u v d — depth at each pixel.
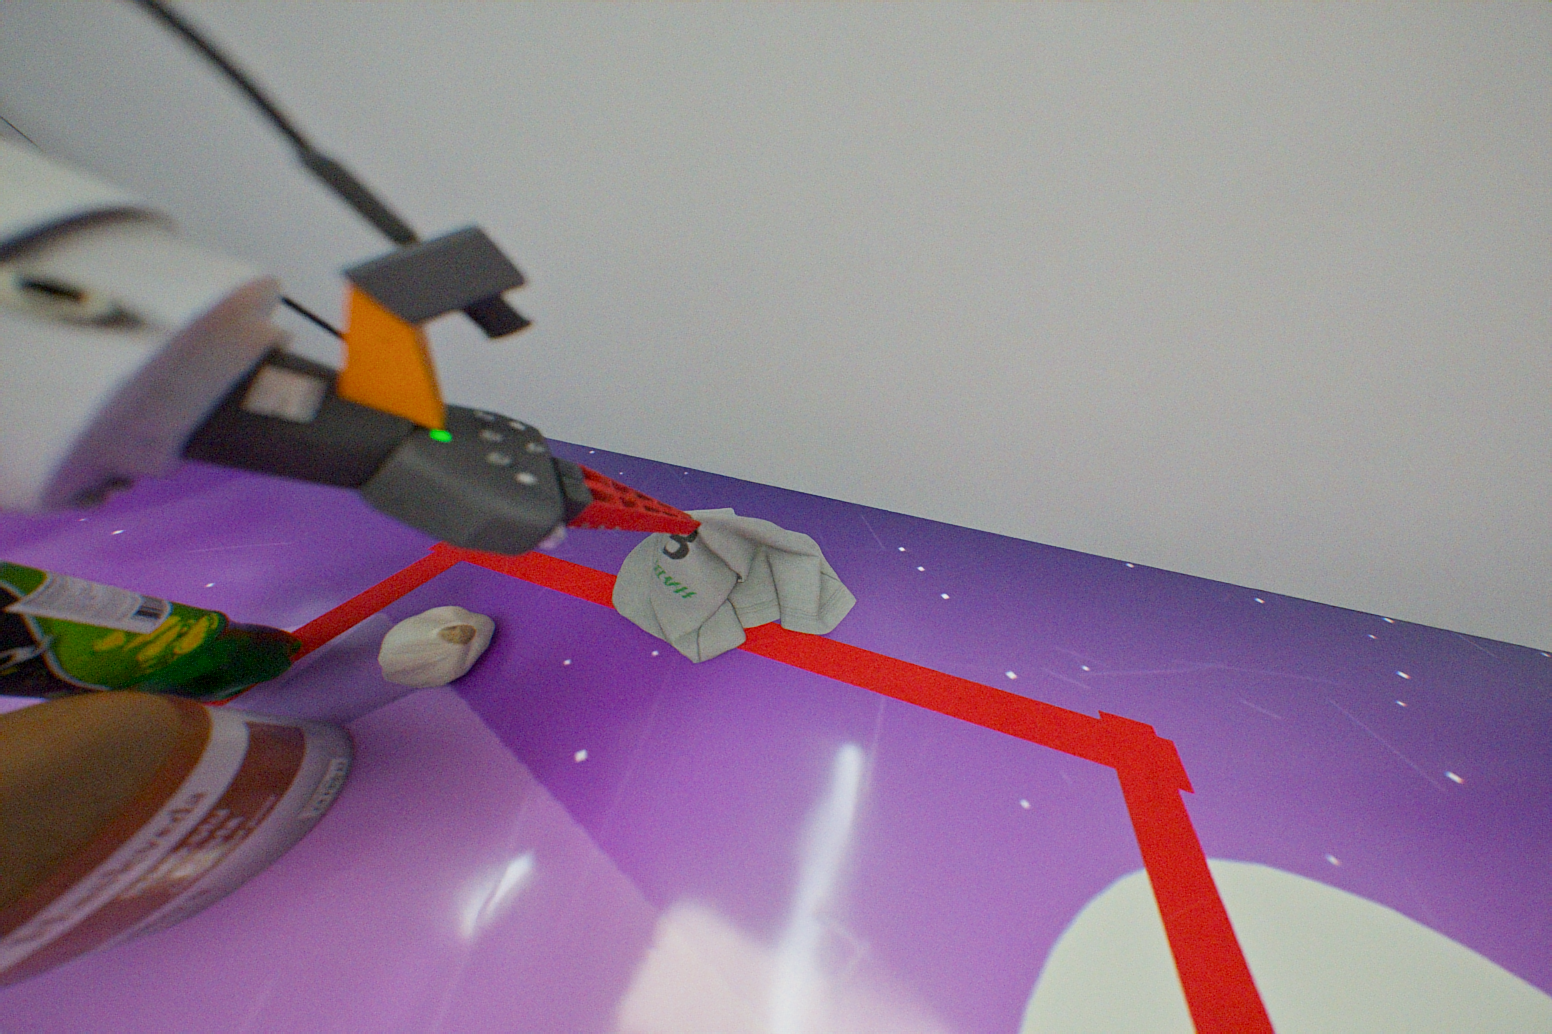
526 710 0.230
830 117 0.182
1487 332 0.175
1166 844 0.194
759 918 0.165
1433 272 0.165
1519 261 0.156
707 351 0.318
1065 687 0.262
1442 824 0.208
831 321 0.265
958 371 0.266
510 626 0.277
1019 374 0.255
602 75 0.195
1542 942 0.172
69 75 0.287
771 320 0.278
